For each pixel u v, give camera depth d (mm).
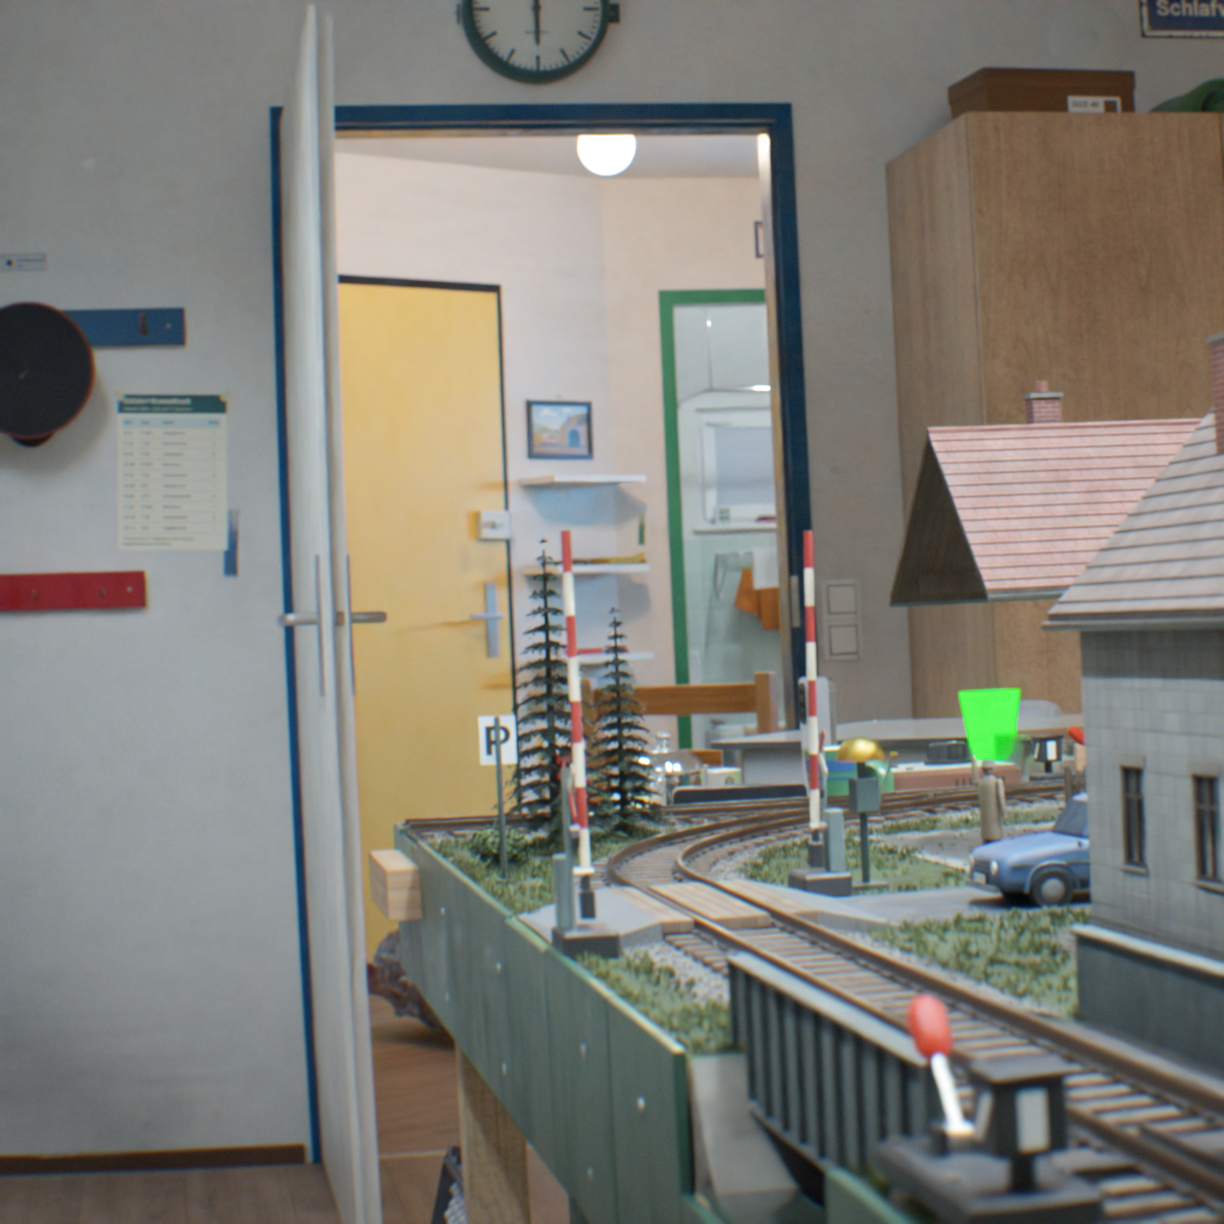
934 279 5064
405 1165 4861
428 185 7857
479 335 7901
